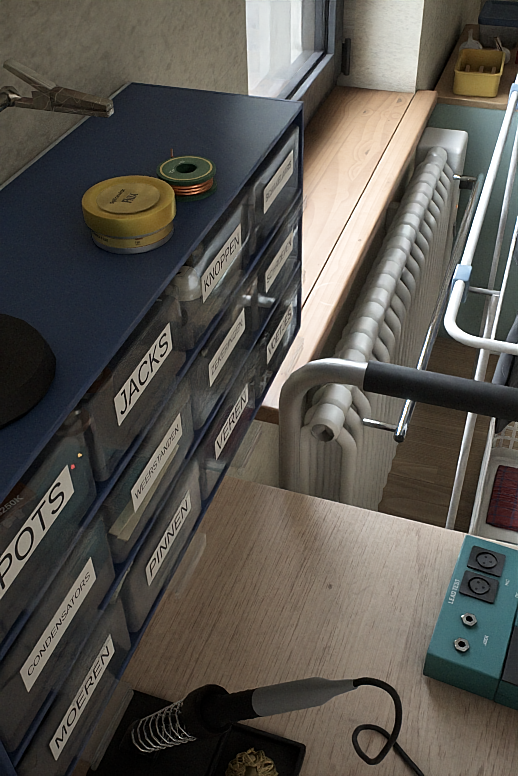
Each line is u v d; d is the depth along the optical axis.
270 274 0.577
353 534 0.843
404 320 1.507
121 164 0.501
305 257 1.377
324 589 0.794
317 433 1.232
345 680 0.507
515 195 2.167
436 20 2.001
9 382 0.327
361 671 0.728
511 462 2.118
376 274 1.500
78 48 0.537
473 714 0.695
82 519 0.373
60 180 0.486
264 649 0.746
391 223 1.870
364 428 1.321
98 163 0.502
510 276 2.321
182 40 0.682
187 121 0.547
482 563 0.762
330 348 1.555
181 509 0.495
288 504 0.876
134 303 0.389
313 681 0.522
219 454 0.547
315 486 1.390
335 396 1.233
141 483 0.426
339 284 1.314
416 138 1.730
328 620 0.767
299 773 0.661
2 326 0.355
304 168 1.626
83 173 0.493
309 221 1.468
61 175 0.491
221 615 0.774
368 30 1.850
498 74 2.008
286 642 0.751
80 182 0.484
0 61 0.464
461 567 0.761
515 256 1.679
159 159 0.505
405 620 0.766
